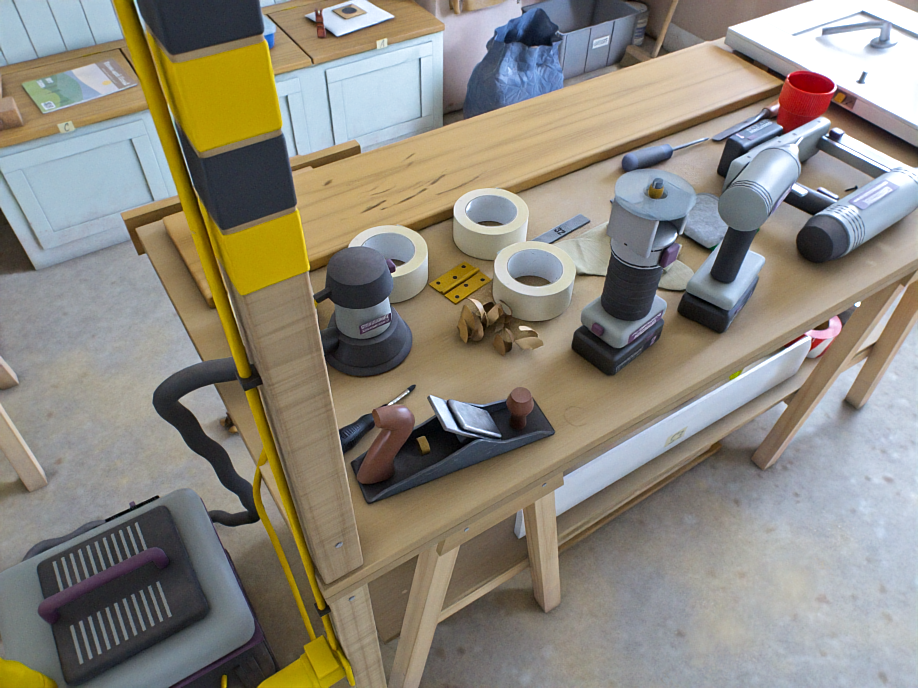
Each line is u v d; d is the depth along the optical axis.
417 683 1.433
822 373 1.660
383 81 2.605
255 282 0.431
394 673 1.419
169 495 1.362
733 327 1.007
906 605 1.645
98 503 1.788
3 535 1.727
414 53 2.592
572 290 1.053
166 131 0.364
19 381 2.043
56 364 2.087
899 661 1.562
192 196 0.396
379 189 1.169
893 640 1.592
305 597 1.636
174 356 2.115
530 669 1.539
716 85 1.415
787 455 1.915
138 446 1.902
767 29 1.519
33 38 2.307
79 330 2.178
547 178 1.224
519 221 1.077
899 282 1.460
